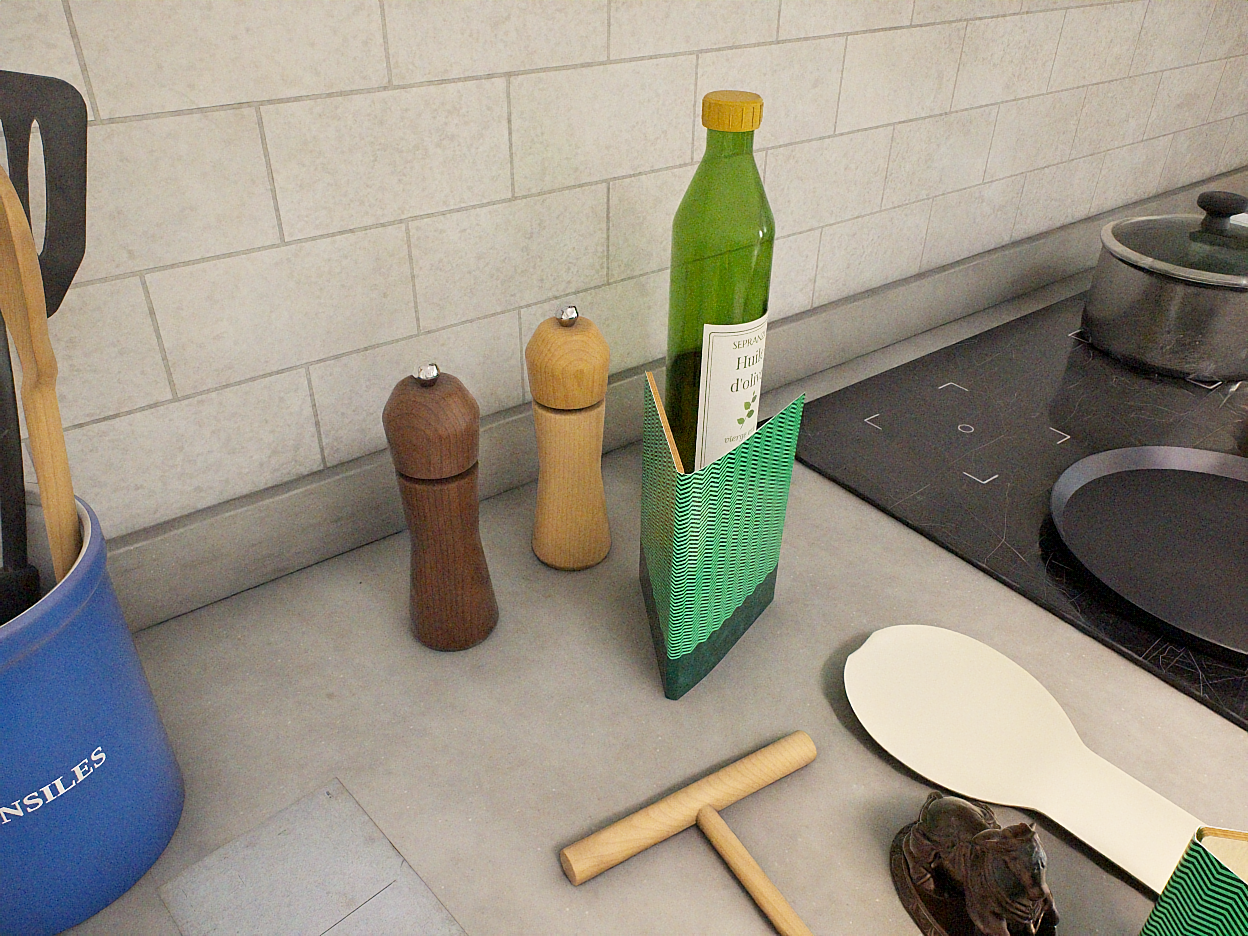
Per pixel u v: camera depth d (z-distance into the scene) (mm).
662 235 690
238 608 581
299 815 455
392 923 409
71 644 361
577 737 498
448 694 523
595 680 533
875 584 608
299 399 572
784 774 471
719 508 472
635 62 610
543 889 424
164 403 523
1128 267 844
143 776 414
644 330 722
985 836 398
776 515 544
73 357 484
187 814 455
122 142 454
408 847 442
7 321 355
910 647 537
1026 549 632
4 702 342
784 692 528
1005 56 842
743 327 579
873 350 900
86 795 384
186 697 519
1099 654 557
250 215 506
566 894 422
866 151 785
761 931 409
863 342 883
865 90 752
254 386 550
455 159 564
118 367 500
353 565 618
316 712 511
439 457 479
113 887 411
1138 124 1040
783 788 473
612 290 684
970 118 851
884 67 754
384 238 559
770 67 681
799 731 484
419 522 507
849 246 828
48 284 396
